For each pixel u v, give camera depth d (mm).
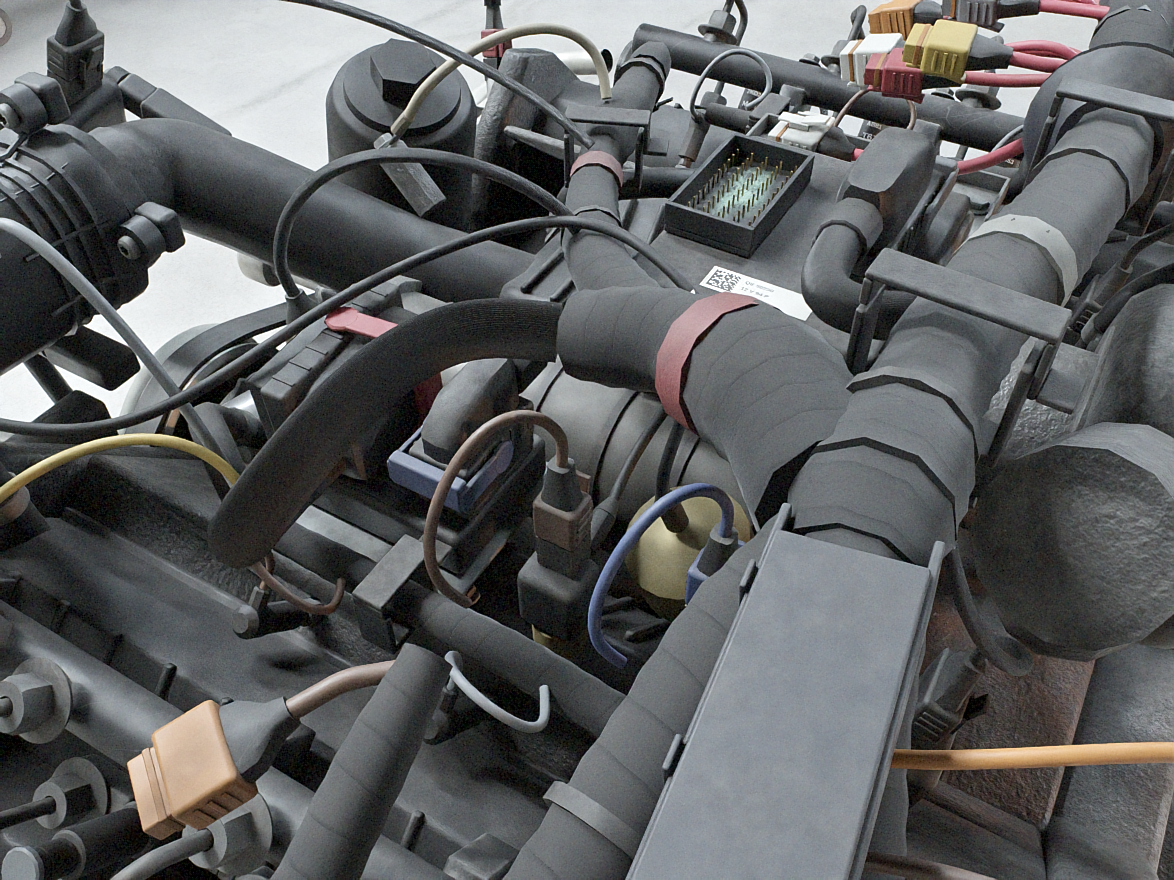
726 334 294
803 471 253
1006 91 2516
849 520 231
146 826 272
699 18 2793
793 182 498
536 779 409
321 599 454
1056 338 267
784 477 257
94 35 542
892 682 202
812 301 386
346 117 603
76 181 480
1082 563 301
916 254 484
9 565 451
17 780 449
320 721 402
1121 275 510
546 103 508
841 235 408
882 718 197
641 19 2788
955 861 396
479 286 562
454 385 397
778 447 258
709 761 194
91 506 502
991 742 511
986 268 313
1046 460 303
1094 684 546
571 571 381
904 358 277
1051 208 344
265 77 2559
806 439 254
